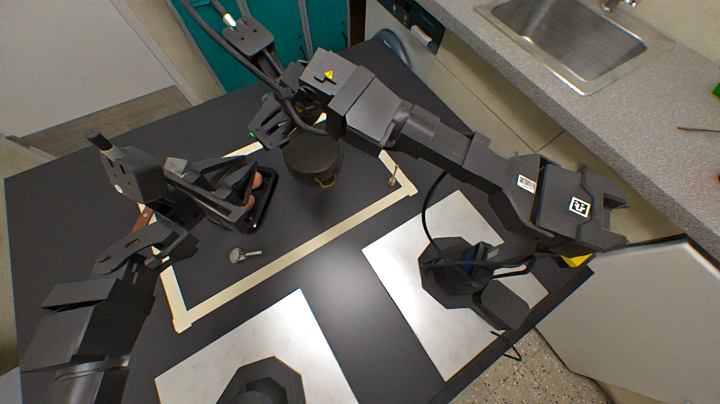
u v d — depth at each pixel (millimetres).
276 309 596
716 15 698
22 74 1128
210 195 305
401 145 248
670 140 604
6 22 987
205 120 833
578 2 843
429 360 571
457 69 914
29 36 1048
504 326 572
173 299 606
